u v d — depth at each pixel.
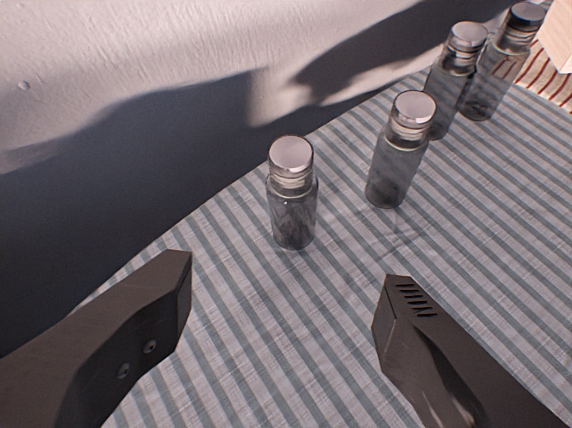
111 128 0.389
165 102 0.406
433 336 0.102
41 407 0.070
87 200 0.438
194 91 0.419
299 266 0.275
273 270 0.274
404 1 0.529
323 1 0.439
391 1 0.512
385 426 0.220
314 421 0.222
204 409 0.227
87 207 0.445
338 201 0.305
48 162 0.373
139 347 0.102
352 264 0.275
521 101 0.363
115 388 0.095
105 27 0.316
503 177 0.315
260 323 0.254
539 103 0.361
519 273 0.269
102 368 0.087
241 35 0.404
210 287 0.268
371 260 0.277
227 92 0.450
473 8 0.656
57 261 0.479
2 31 0.275
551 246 0.280
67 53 0.312
